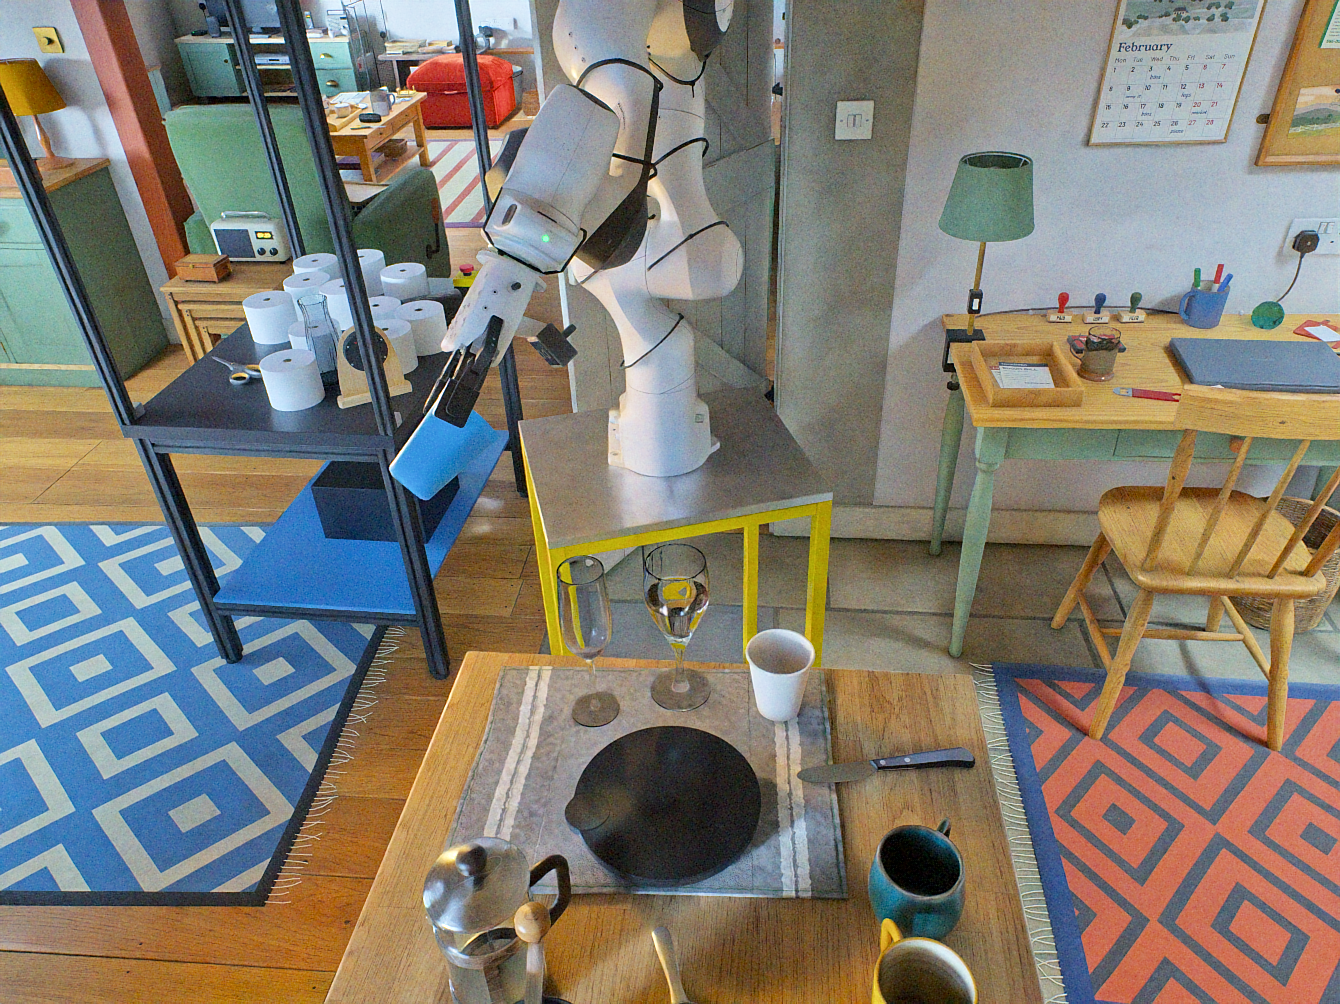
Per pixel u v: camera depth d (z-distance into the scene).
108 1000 1.854
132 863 2.093
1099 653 2.296
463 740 1.147
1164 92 2.205
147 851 2.117
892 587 2.763
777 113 4.180
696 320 2.834
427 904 0.793
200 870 2.072
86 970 1.906
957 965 0.809
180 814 2.193
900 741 1.121
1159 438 2.108
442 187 6.227
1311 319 2.407
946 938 0.922
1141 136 2.260
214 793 2.238
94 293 3.873
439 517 2.701
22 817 2.209
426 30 8.336
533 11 1.991
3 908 2.027
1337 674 2.431
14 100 3.600
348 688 2.501
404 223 4.084
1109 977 1.811
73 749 2.368
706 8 1.225
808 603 1.622
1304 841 2.036
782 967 0.904
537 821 1.042
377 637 2.660
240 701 2.477
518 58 8.244
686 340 1.451
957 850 0.897
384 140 5.943
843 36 2.209
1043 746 2.261
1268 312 2.464
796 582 2.797
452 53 7.947
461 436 0.950
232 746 2.354
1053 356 2.265
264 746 2.349
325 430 2.126
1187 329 2.390
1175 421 1.806
